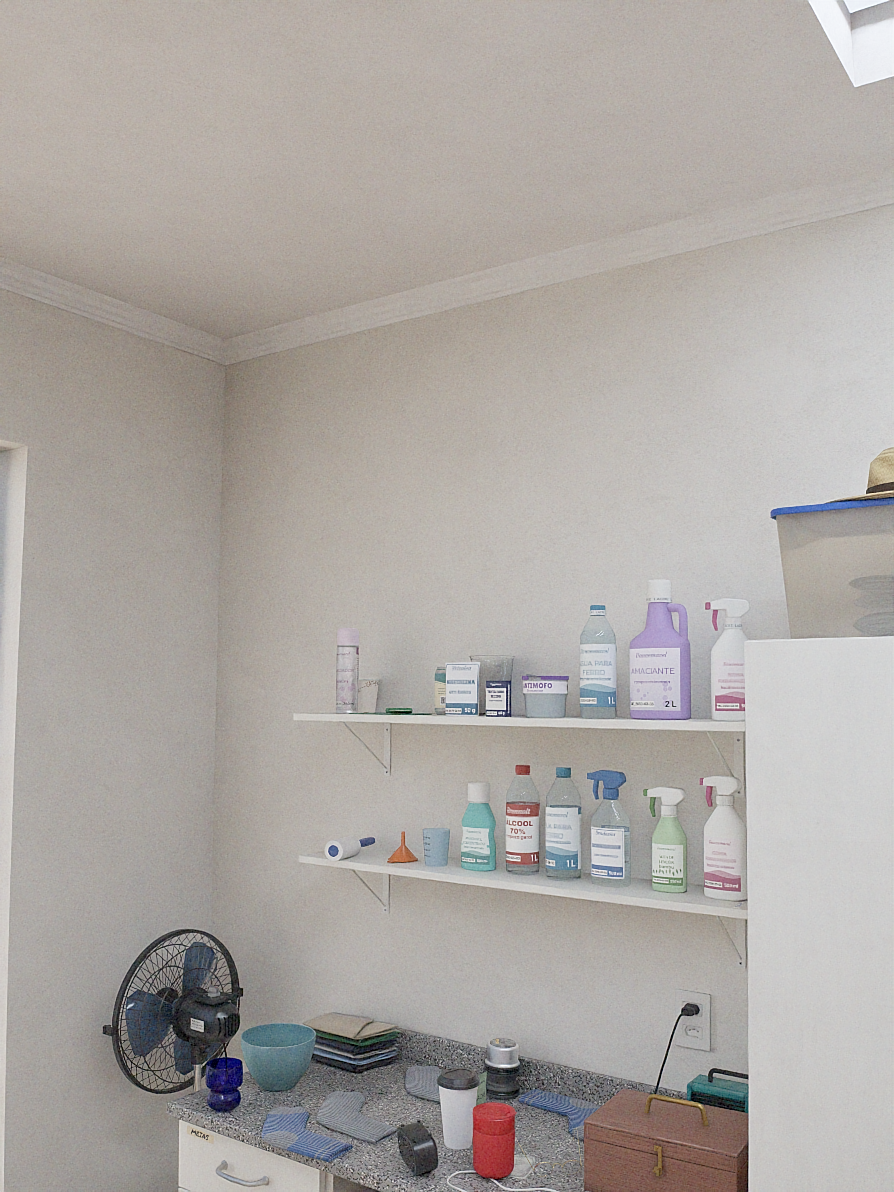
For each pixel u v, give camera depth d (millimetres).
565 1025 2500
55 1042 2742
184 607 3190
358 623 2970
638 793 2443
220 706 3262
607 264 2586
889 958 1650
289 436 3185
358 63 1834
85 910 2844
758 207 2341
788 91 1901
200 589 3246
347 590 3003
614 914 2452
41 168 2206
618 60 1817
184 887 3133
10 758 2702
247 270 2759
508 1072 2455
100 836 2898
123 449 3029
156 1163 2987
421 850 2783
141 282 2839
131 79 1880
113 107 1973
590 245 2573
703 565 2397
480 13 1692
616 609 2514
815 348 2287
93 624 2916
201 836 3199
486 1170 2015
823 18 1717
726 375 2401
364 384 3029
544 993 2540
